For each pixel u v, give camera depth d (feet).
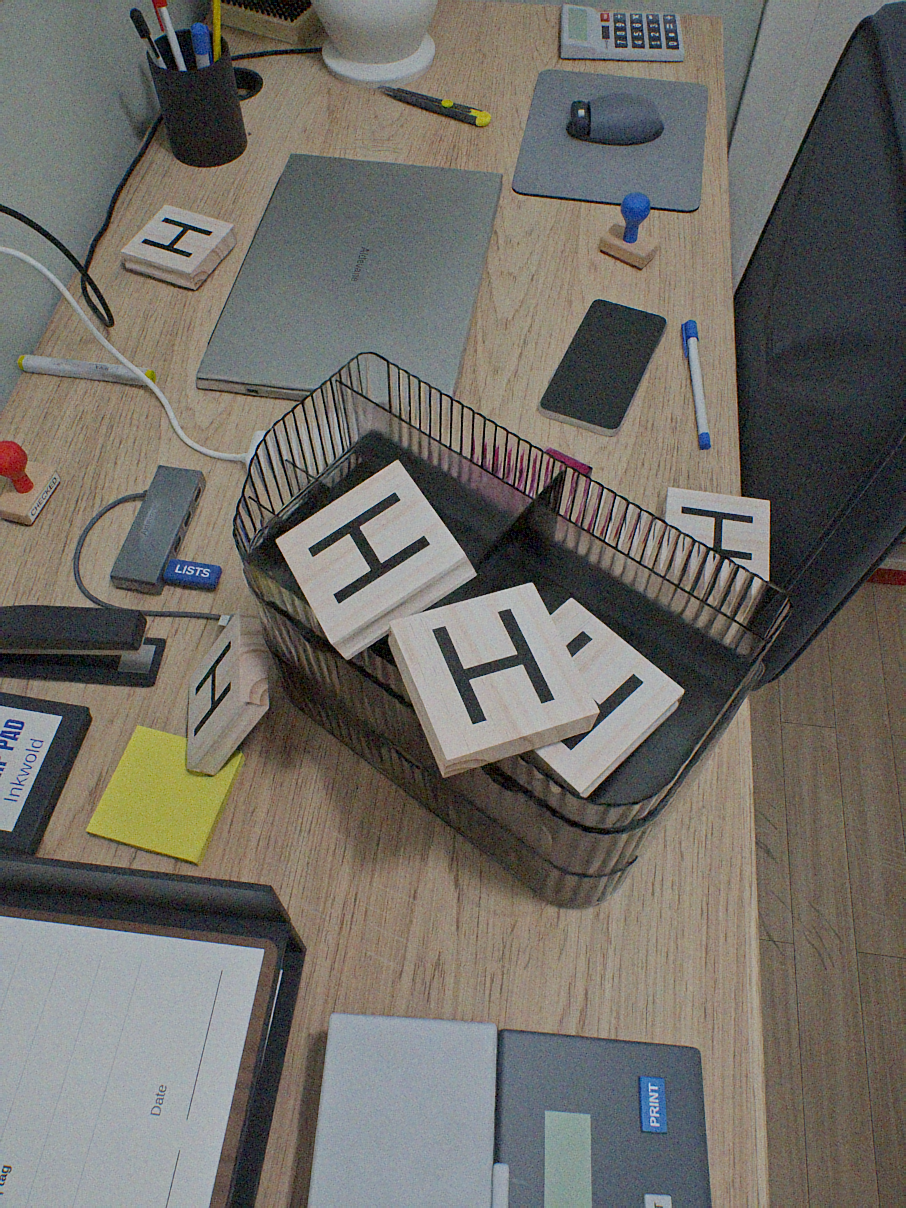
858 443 1.971
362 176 3.086
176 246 2.877
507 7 3.779
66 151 2.949
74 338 2.784
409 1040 1.582
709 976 1.836
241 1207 1.627
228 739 1.938
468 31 3.684
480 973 1.840
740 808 2.015
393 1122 1.518
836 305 2.144
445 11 3.764
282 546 1.599
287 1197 1.646
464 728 1.388
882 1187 3.717
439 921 1.893
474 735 1.383
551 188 3.134
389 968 1.846
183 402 2.646
